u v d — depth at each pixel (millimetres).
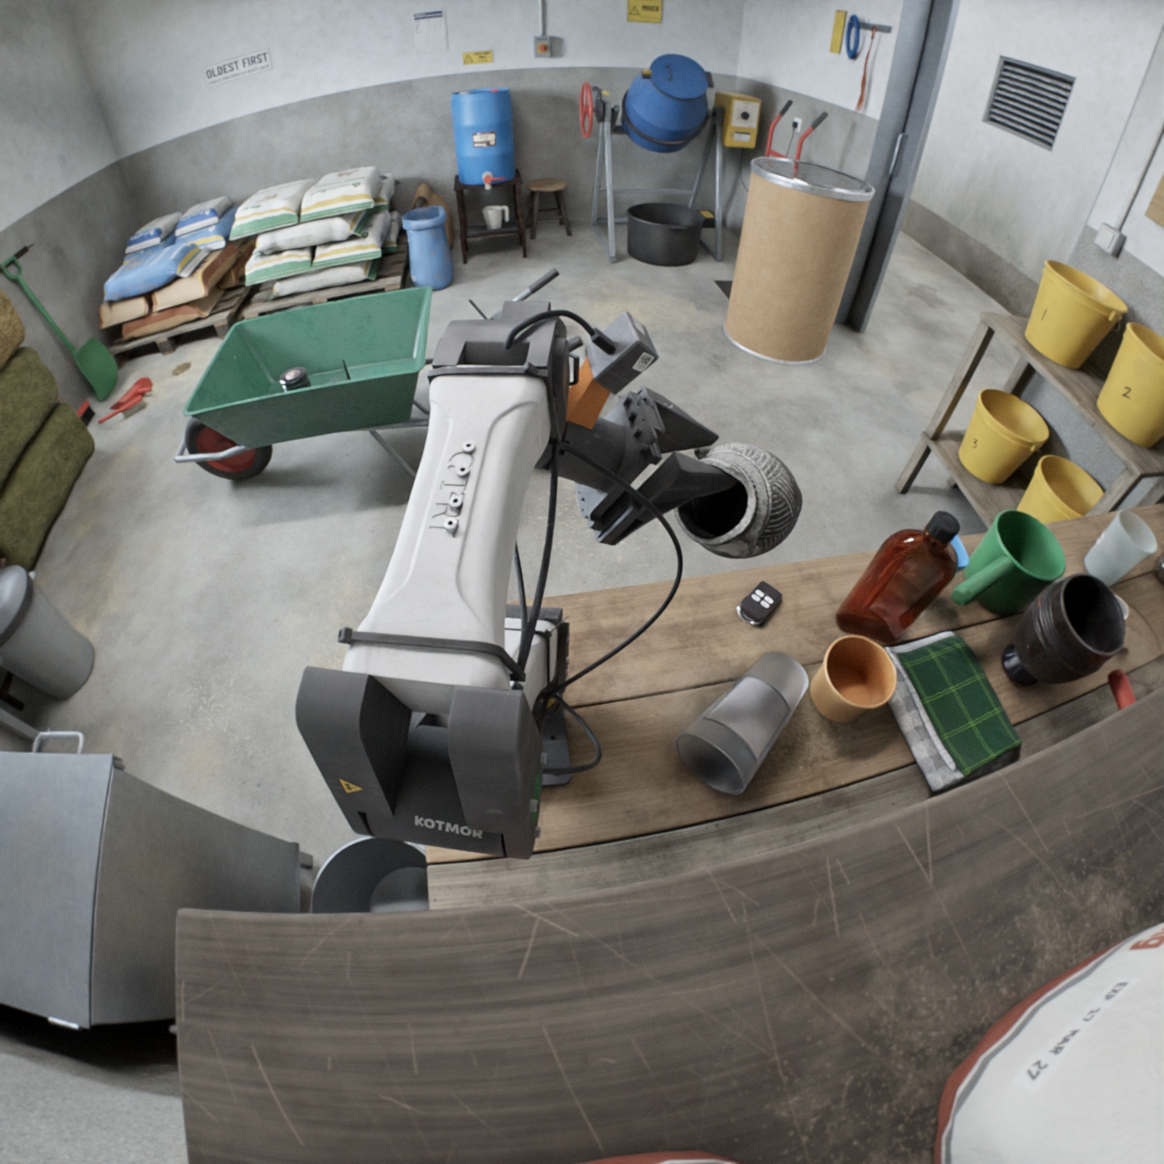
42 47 1466
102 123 2222
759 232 2116
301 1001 126
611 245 3170
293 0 2073
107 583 1714
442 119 2986
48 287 2097
